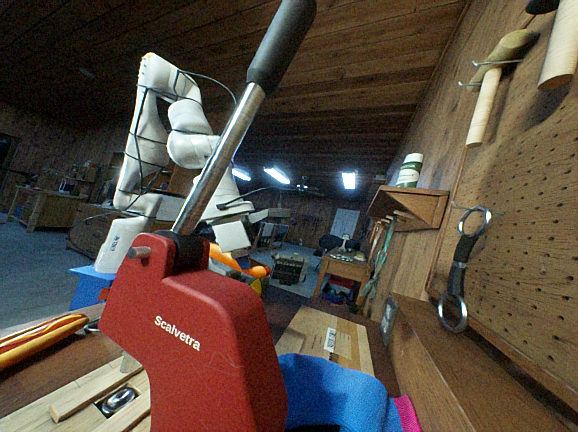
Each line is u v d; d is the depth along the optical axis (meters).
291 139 2.771
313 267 3.877
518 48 0.308
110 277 0.464
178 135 0.271
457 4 0.929
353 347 0.332
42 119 3.767
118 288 0.138
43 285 1.444
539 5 0.254
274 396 0.106
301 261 2.451
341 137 2.443
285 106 2.006
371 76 1.435
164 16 1.265
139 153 0.404
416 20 1.026
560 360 0.152
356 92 1.625
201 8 1.171
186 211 0.143
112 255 0.484
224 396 0.092
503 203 0.266
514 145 0.279
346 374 0.251
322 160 3.389
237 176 6.327
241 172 5.604
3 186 3.579
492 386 0.181
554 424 0.150
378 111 1.814
